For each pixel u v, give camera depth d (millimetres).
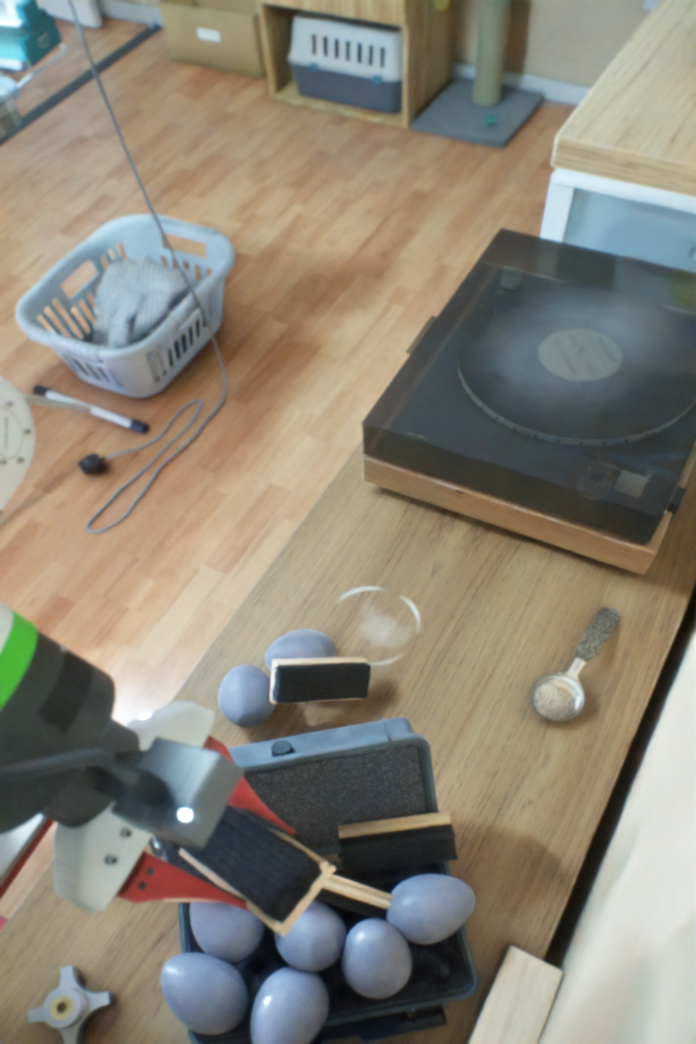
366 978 667
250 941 699
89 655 1749
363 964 667
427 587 961
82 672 403
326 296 2361
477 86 2792
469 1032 709
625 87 492
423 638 924
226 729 876
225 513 1942
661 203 1071
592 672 890
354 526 1016
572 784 823
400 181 2659
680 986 393
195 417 2115
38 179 2780
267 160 2769
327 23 2700
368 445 1088
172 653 1741
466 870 783
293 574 981
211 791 363
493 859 787
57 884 425
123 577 1856
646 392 989
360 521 1019
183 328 2070
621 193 1085
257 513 1937
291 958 679
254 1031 659
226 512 1944
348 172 2704
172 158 2808
